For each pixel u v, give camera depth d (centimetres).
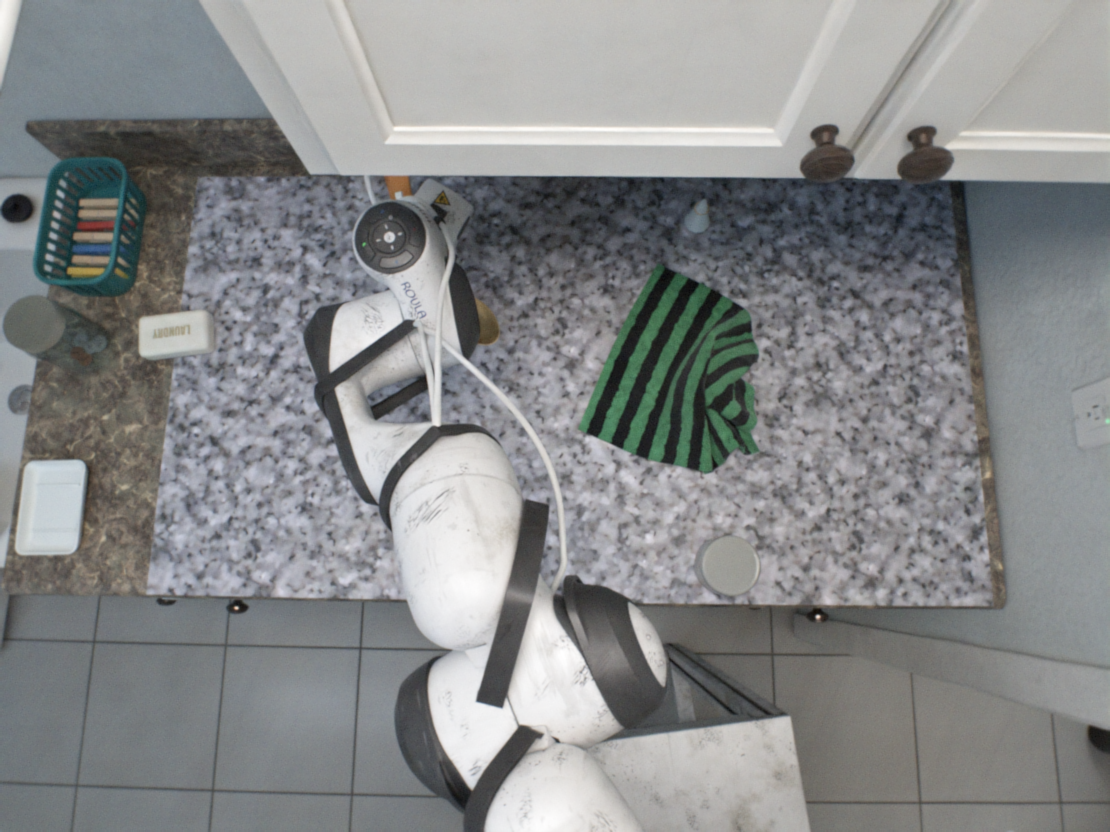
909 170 44.8
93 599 186.5
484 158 49.4
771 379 101.8
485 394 102.0
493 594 53.1
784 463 99.5
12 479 139.3
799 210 106.9
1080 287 82.7
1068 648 83.9
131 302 105.6
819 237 106.0
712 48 39.7
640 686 53.6
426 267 72.7
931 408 100.7
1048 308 88.3
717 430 97.1
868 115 44.8
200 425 101.6
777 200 107.3
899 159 48.7
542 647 54.7
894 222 106.4
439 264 75.0
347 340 75.0
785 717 89.3
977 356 102.3
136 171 109.8
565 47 39.8
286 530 98.5
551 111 45.5
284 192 108.6
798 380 101.8
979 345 102.6
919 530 97.4
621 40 39.2
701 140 47.3
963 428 100.1
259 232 107.4
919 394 101.1
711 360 99.5
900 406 100.8
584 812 47.8
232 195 108.7
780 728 89.0
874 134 46.8
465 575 53.0
